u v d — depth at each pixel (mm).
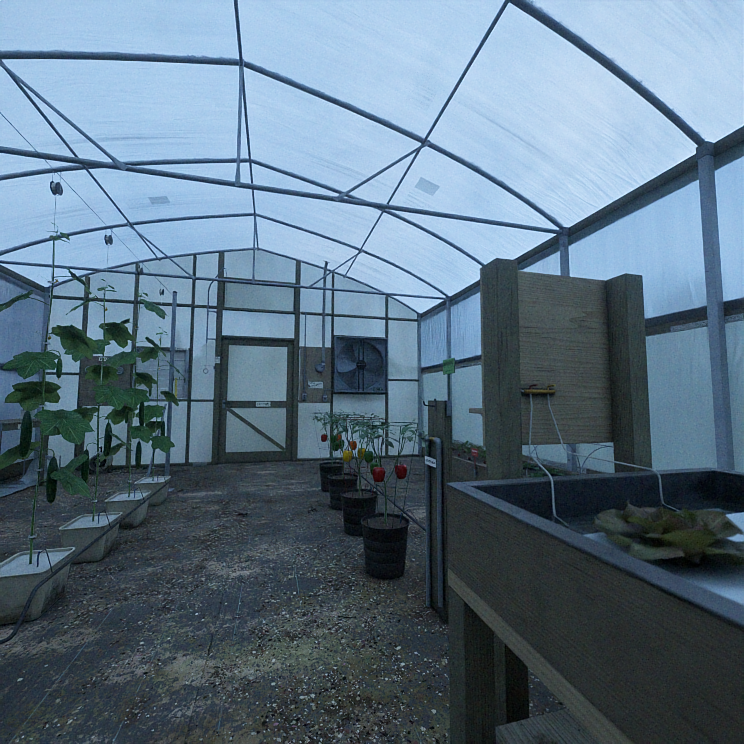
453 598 958
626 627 496
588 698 552
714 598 422
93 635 1627
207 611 1812
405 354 7045
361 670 1422
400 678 1381
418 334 7058
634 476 1125
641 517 685
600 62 2238
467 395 5358
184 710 1231
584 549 562
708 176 2375
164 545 2636
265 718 1206
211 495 4023
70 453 5523
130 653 1512
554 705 1261
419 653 1518
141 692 1310
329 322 6700
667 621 446
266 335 6392
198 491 4197
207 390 6083
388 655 1506
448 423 1788
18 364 1770
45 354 1866
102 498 3885
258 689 1326
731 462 2248
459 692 918
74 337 2086
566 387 1282
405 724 1185
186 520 3185
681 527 603
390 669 1427
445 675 1397
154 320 5947
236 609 1834
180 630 1663
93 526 2356
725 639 389
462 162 3336
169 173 2670
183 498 3896
